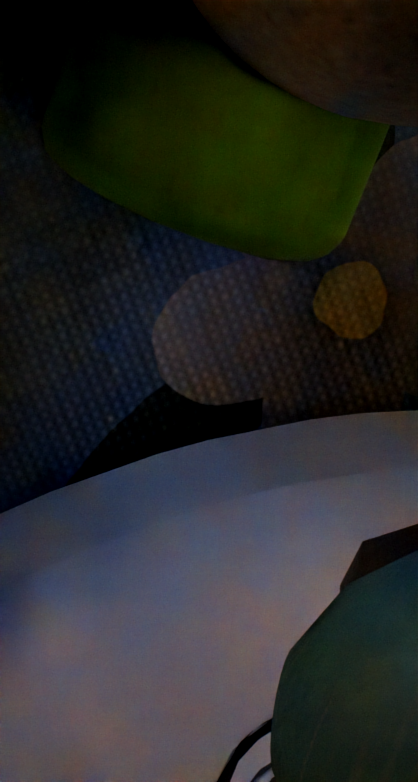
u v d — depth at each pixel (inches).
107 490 8.94
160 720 8.32
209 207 7.68
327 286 9.26
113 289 8.98
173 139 7.63
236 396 9.33
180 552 8.47
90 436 9.20
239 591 8.40
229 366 9.27
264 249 7.83
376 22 5.51
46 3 8.45
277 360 9.32
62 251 8.85
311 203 7.81
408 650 2.47
